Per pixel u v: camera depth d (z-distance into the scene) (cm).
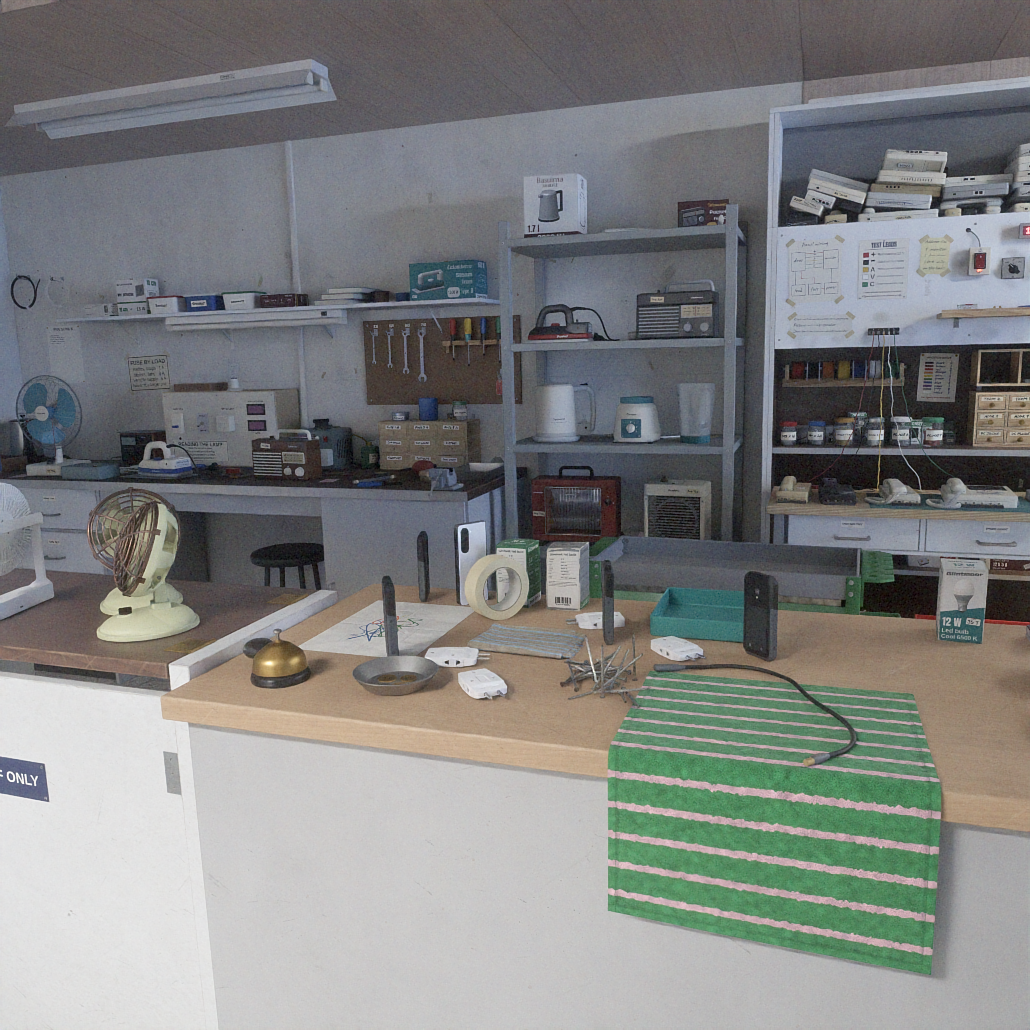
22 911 155.9
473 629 153.4
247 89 280.3
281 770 125.3
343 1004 129.2
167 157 402.4
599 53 279.6
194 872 139.4
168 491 348.8
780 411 334.8
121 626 145.7
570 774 110.8
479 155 356.0
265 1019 134.7
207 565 434.7
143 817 142.5
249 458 393.6
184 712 125.3
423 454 367.6
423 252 370.8
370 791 121.0
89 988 153.8
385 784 120.0
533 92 319.9
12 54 264.7
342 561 330.6
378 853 122.4
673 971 111.0
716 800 101.1
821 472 333.9
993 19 256.9
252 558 347.4
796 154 317.7
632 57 284.0
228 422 389.1
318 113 339.7
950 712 113.6
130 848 144.7
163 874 143.3
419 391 380.8
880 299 295.5
